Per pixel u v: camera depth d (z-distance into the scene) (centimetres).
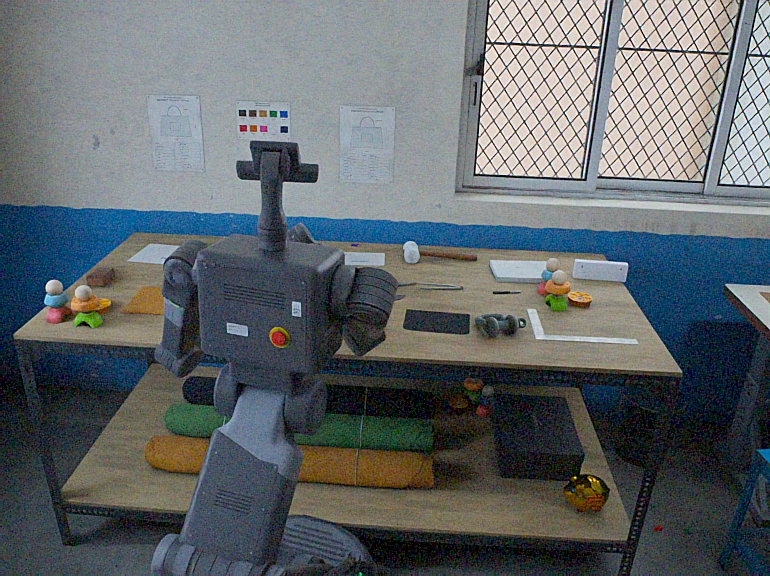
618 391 290.3
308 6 234.9
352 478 221.0
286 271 133.7
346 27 236.9
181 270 148.2
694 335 276.7
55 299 193.5
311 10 235.4
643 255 263.9
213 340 145.0
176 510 212.0
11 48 248.0
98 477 224.9
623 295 223.6
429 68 240.7
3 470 255.7
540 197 265.7
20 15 242.7
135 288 219.7
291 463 144.3
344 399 258.0
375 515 212.3
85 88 252.4
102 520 233.4
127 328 193.8
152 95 251.4
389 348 186.7
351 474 220.8
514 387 283.9
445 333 195.7
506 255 255.4
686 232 258.7
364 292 136.6
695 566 219.7
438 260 249.0
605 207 257.1
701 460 271.7
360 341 162.7
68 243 280.1
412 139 251.8
